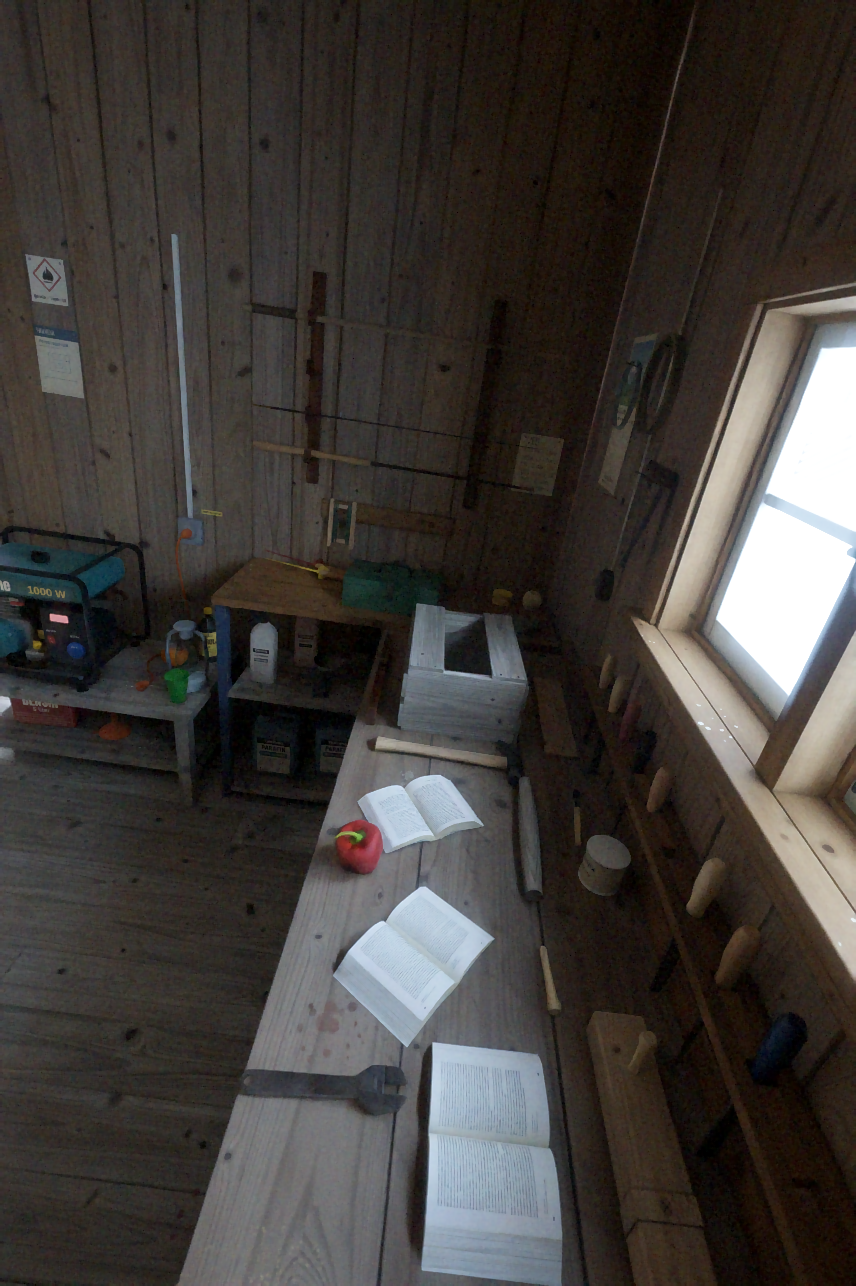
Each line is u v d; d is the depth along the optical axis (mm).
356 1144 650
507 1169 625
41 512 2225
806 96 882
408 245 1782
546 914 959
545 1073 742
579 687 1591
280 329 1901
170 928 1776
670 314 1356
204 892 1903
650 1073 717
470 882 996
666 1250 572
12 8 1585
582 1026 802
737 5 1223
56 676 2026
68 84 1651
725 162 1161
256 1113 662
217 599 1889
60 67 1635
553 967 876
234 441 2069
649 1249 571
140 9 1573
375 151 1682
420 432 2025
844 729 674
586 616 1705
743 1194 635
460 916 919
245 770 2363
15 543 2138
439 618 1531
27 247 1835
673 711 997
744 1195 633
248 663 2480
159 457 2109
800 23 939
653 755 1090
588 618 1680
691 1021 788
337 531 2197
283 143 1685
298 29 1573
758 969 697
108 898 1837
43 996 1555
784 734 711
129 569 2312
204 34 1588
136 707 2003
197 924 1800
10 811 2091
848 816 679
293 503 2158
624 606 1239
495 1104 683
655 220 1600
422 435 2029
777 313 907
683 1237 582
